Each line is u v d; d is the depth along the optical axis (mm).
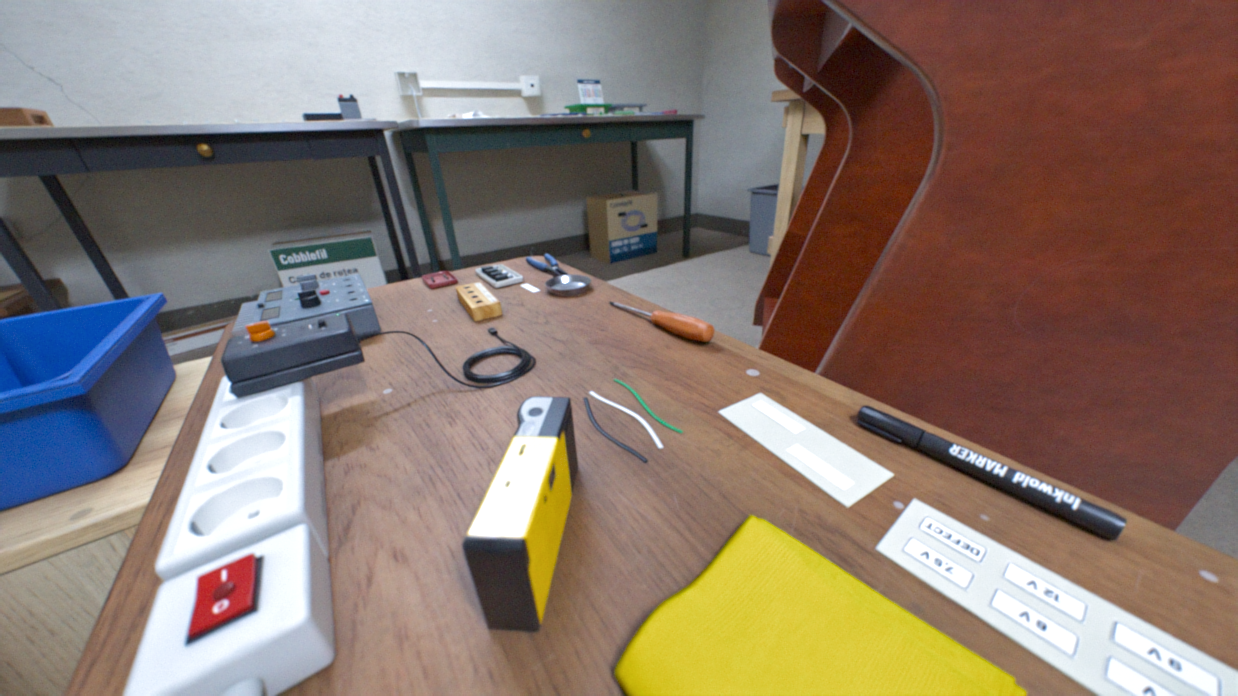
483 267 718
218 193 1604
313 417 327
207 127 1153
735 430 323
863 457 290
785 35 747
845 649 179
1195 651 178
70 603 343
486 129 1565
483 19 1909
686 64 2609
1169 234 325
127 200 1478
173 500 282
